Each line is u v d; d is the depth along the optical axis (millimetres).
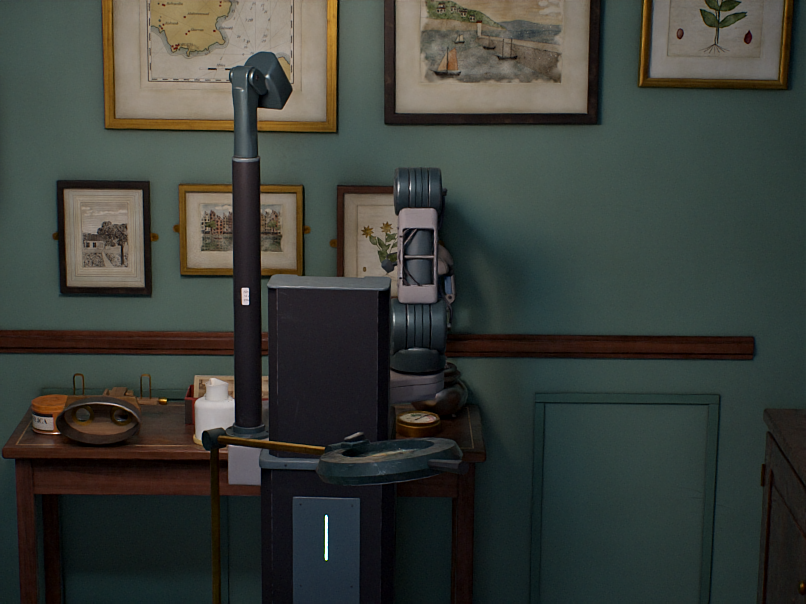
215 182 4073
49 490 3888
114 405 3872
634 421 4208
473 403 4196
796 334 4163
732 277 4131
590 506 4255
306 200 4084
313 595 3424
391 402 3622
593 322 4153
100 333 4143
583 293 4137
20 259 4111
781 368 4181
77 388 4182
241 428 3497
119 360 4167
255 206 3406
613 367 4178
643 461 4231
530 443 4219
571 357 4164
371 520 3386
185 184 4060
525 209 4092
